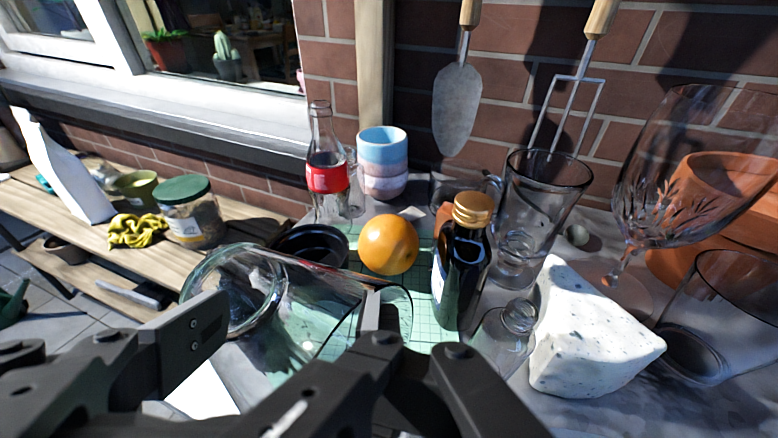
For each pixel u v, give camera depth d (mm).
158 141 863
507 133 472
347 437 54
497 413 53
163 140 851
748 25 315
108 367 65
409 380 71
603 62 378
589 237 400
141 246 691
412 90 492
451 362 69
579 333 227
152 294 959
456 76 404
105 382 64
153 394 87
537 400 253
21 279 1405
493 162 507
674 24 335
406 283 345
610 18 310
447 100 426
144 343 85
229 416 54
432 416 69
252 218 789
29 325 1221
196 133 713
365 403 57
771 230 255
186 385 256
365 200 482
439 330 299
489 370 66
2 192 858
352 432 53
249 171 777
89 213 739
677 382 266
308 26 500
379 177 441
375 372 64
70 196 700
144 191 782
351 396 52
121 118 801
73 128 1019
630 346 219
